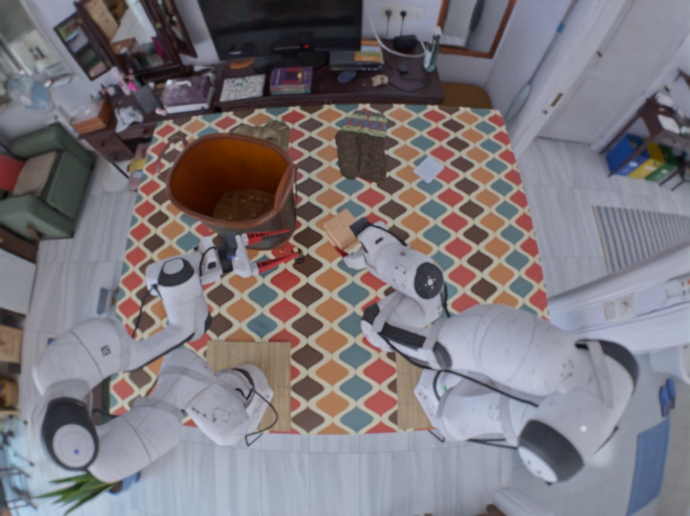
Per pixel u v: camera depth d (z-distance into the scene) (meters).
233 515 1.579
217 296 1.082
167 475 1.650
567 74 1.070
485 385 0.462
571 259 2.042
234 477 1.661
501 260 1.103
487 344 0.407
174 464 1.676
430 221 1.153
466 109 1.322
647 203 2.187
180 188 0.946
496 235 1.133
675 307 0.599
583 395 0.312
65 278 2.070
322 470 1.679
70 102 1.768
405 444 1.717
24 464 1.557
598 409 0.292
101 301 1.945
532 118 1.392
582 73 1.597
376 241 0.683
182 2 1.264
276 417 0.878
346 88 1.438
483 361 0.413
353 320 1.051
